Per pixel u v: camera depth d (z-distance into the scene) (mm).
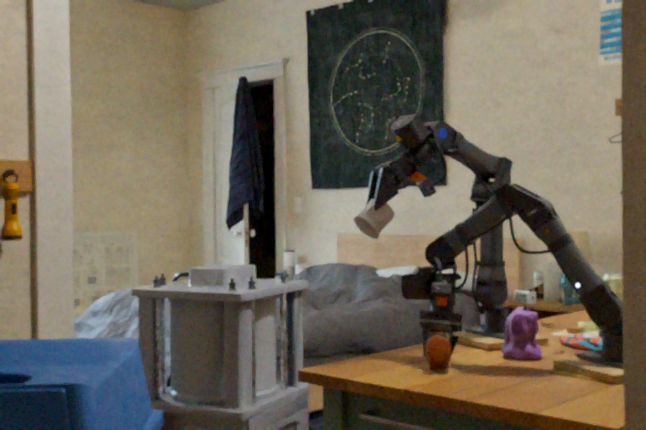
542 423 1519
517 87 4992
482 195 2249
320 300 4371
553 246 1906
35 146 2443
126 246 6695
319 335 3689
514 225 5019
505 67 5045
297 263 6267
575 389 1715
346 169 5882
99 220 6541
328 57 5988
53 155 2481
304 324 3684
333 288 5049
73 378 1481
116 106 6649
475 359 2044
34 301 2461
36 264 2449
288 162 6315
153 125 6896
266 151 7595
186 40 7126
